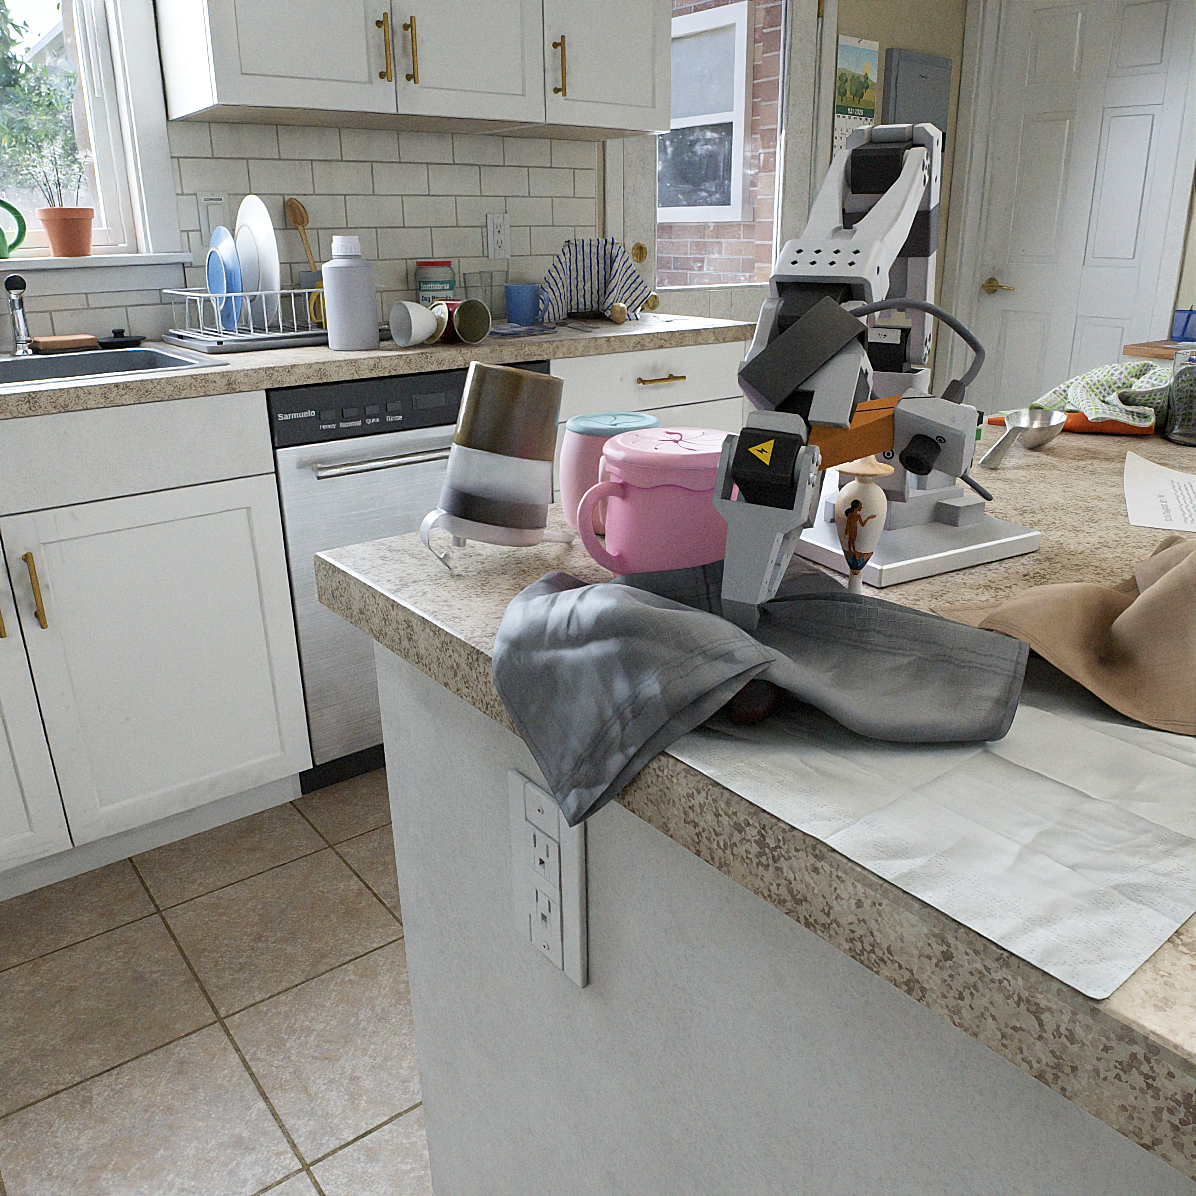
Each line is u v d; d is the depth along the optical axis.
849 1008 0.400
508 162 2.558
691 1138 0.520
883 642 0.453
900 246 0.528
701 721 0.416
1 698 1.570
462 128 2.331
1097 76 3.360
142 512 1.634
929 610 0.578
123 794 1.750
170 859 1.873
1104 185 3.435
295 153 2.217
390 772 0.740
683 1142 0.528
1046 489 0.849
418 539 0.719
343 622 1.926
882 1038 0.388
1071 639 0.484
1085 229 3.522
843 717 0.415
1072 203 3.536
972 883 0.334
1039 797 0.384
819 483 0.496
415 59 1.977
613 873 0.521
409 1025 1.476
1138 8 3.204
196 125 2.071
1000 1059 0.343
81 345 1.952
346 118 2.087
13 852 1.645
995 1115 0.351
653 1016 0.522
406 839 0.746
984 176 3.739
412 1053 1.424
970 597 0.598
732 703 0.426
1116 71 3.315
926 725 0.413
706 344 2.332
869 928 0.345
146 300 2.107
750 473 0.456
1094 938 0.306
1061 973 0.292
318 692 1.932
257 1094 1.351
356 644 1.957
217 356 1.843
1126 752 0.416
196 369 1.664
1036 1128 0.337
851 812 0.376
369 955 1.623
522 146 2.571
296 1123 1.306
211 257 2.004
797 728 0.440
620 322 2.376
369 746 2.041
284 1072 1.388
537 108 2.220
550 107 2.239
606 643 0.446
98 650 1.656
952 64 3.575
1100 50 3.331
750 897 0.435
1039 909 0.320
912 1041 0.376
